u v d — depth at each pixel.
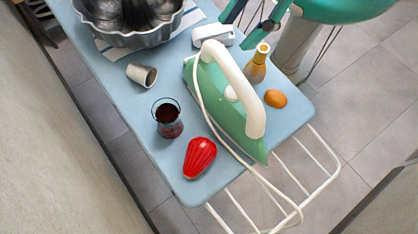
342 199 1.380
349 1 0.648
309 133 1.529
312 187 1.396
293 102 0.598
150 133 0.543
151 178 1.360
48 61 1.506
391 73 1.757
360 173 1.447
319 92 1.511
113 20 0.647
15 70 0.716
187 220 1.286
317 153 1.480
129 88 0.585
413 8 2.044
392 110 1.634
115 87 0.584
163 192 1.334
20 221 0.312
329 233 1.293
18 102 0.573
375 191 1.352
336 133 1.541
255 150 0.503
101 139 1.421
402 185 1.212
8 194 0.323
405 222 0.918
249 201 1.344
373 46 1.849
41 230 0.342
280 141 0.558
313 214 1.338
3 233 0.272
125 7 0.593
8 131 0.435
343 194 1.391
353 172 1.447
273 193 1.369
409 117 1.621
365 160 1.481
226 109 0.504
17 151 0.420
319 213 1.342
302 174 1.423
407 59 1.819
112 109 1.510
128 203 1.048
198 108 0.575
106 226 0.603
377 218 1.098
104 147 1.336
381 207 1.164
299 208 0.517
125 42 0.567
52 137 0.646
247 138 0.499
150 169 1.379
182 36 0.658
